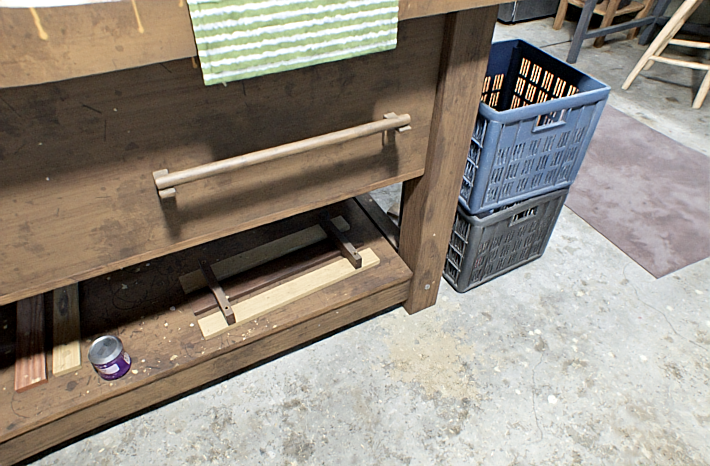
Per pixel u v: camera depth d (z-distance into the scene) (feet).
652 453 3.322
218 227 2.689
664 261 4.689
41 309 3.475
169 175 2.168
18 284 2.336
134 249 2.522
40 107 1.899
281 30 1.842
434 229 3.535
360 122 2.691
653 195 5.482
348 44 2.012
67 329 3.345
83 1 1.533
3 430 2.877
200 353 3.266
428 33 2.533
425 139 3.017
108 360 2.971
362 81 2.528
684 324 4.135
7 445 2.950
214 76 1.833
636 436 3.402
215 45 1.763
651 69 8.105
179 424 3.445
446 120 2.883
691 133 6.530
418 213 3.457
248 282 3.682
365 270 3.850
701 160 6.019
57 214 2.206
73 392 3.043
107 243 2.424
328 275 3.741
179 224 2.555
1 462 3.019
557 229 5.047
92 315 3.499
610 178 5.725
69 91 1.911
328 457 3.280
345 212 4.395
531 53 4.076
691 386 3.704
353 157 2.829
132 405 3.261
